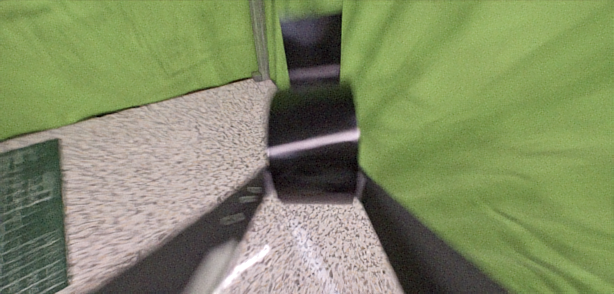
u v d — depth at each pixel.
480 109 0.202
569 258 0.194
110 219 0.366
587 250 0.181
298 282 0.371
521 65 0.162
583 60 0.134
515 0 0.143
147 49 0.431
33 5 0.292
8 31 0.300
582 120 0.142
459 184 0.263
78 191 0.381
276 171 0.074
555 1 0.131
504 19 0.153
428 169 0.287
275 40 0.525
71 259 0.323
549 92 0.153
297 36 0.111
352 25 0.281
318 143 0.069
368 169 0.455
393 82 0.273
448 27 0.186
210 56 0.534
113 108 0.495
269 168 0.074
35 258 0.313
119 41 0.388
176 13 0.411
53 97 0.402
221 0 0.445
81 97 0.434
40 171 0.385
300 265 0.389
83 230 0.348
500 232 0.249
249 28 0.538
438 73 0.212
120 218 0.370
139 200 0.395
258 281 0.359
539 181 0.189
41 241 0.326
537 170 0.186
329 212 0.466
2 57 0.319
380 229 0.056
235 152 0.507
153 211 0.389
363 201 0.074
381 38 0.251
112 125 0.477
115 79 0.440
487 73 0.183
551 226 0.199
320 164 0.070
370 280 0.400
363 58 0.299
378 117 0.324
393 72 0.265
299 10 0.384
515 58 0.163
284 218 0.435
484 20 0.160
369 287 0.392
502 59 0.169
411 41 0.224
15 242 0.318
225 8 0.463
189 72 0.542
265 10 0.488
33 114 0.398
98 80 0.424
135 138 0.470
